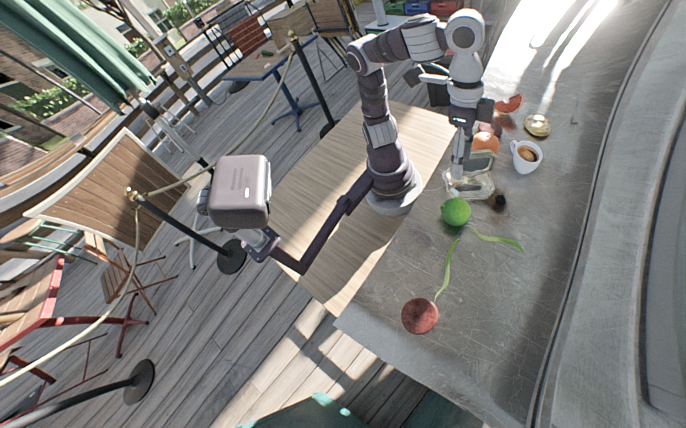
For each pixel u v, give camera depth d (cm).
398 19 256.7
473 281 38.2
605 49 57.3
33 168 218.5
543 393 23.4
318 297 62.8
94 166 107.0
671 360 20.6
